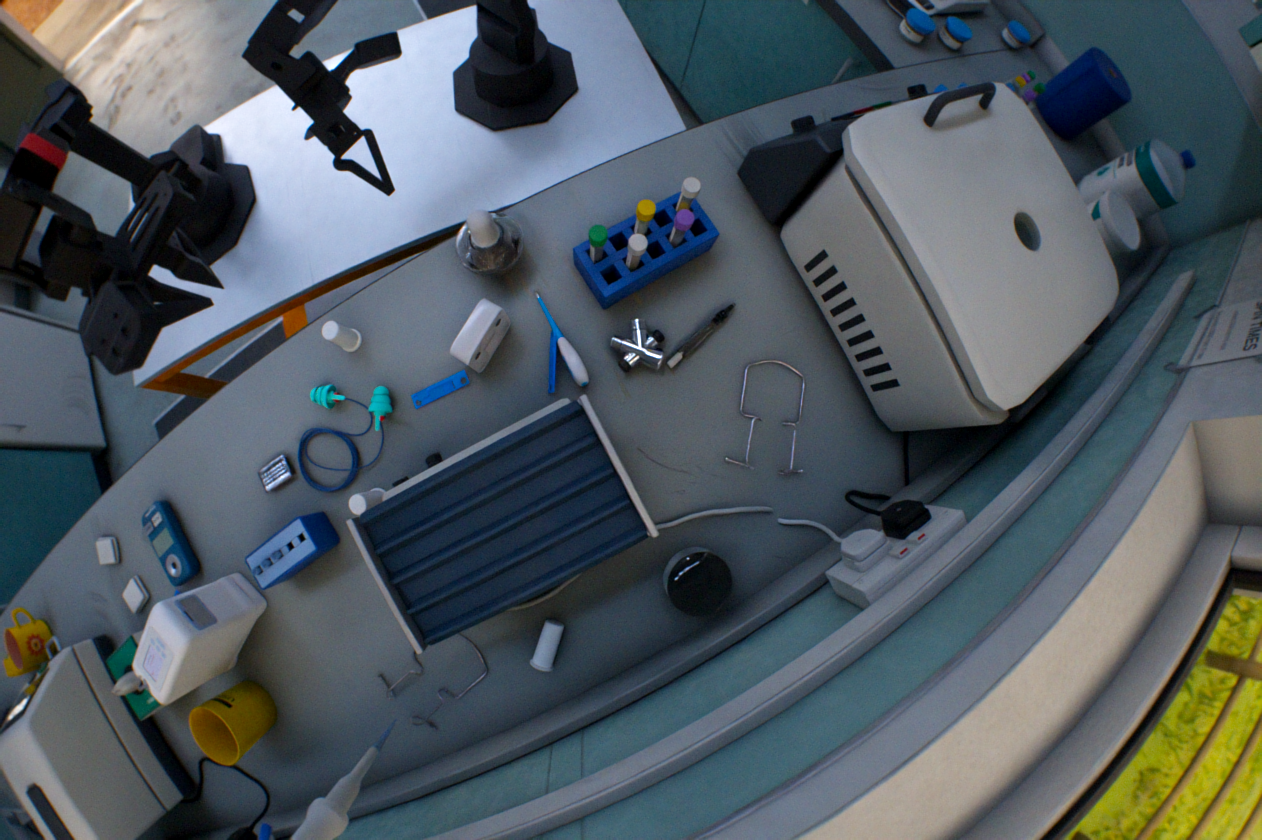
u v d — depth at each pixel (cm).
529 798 40.6
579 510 47.8
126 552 49.7
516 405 58.4
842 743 29.7
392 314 57.5
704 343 61.4
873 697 32.5
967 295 40.0
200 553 51.9
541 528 47.3
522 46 56.8
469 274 58.9
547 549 46.9
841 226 48.4
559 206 60.8
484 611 45.2
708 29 113.0
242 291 61.5
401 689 54.0
